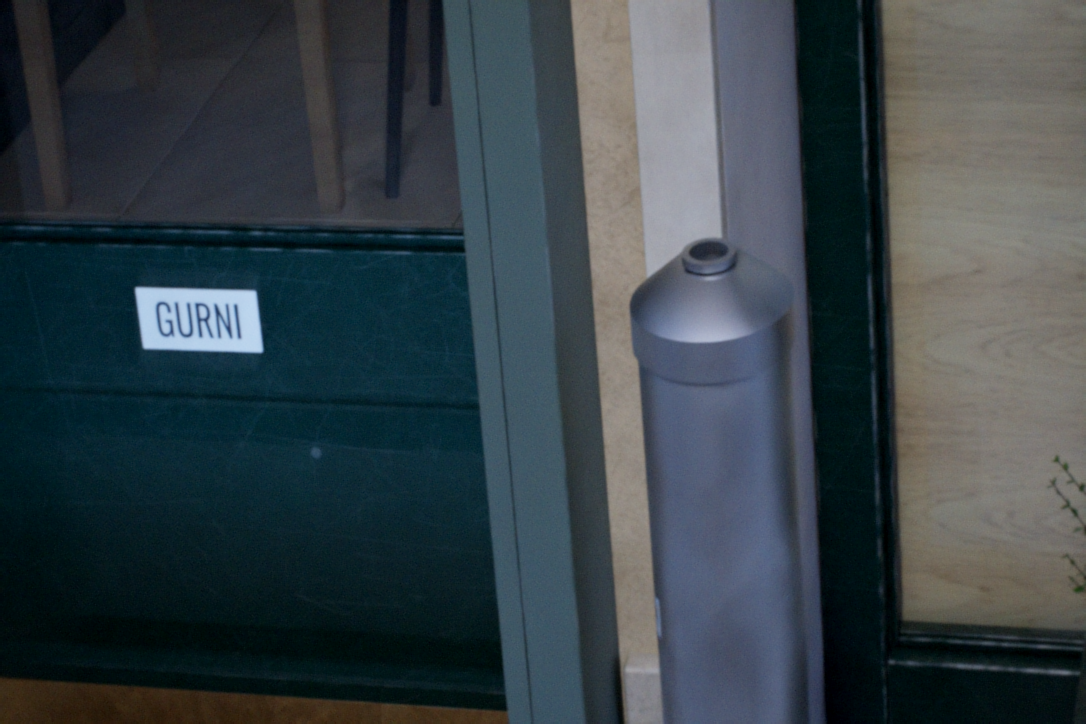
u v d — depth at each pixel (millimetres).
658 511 2306
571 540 2460
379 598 3186
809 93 2784
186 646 3282
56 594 3295
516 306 2388
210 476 3183
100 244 3107
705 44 2393
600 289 2510
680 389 2241
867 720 3028
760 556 2291
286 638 3240
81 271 3124
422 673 3213
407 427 3099
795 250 2802
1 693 3364
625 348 2525
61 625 3313
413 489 3122
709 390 2233
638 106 2429
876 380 2891
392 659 3218
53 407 3206
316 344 3083
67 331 3157
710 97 2410
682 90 2414
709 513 2273
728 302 2227
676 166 2441
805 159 2811
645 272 2493
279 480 3162
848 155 2798
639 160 2448
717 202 2444
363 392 3091
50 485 3241
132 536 3239
